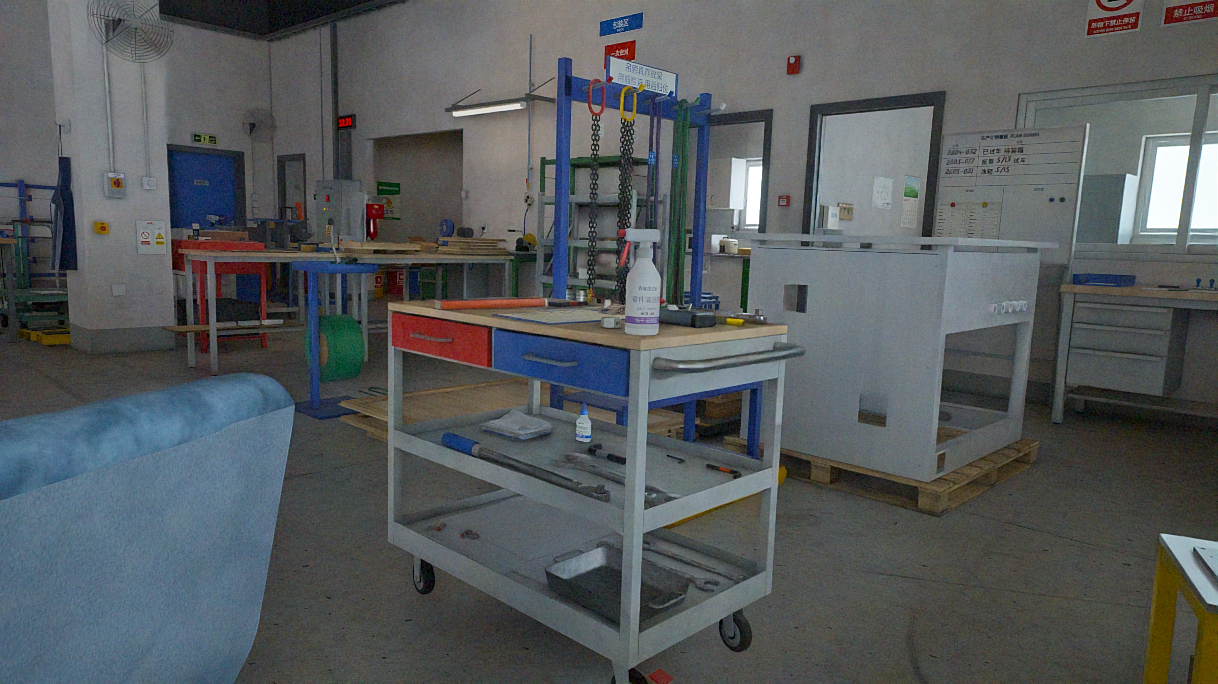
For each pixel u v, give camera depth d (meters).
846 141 7.340
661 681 1.728
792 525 3.025
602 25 8.125
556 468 2.054
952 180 5.730
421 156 13.490
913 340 3.226
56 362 5.913
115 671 0.957
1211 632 1.387
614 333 1.698
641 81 3.283
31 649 0.836
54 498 0.811
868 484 3.579
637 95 3.263
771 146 6.880
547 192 8.875
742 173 11.271
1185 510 3.404
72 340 6.593
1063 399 4.953
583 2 8.287
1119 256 5.216
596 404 2.987
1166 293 4.527
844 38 6.362
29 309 7.184
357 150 11.590
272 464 1.134
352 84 11.543
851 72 6.341
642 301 1.670
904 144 8.187
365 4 10.807
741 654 2.073
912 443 3.261
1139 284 5.137
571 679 1.930
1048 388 5.534
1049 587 2.569
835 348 3.464
